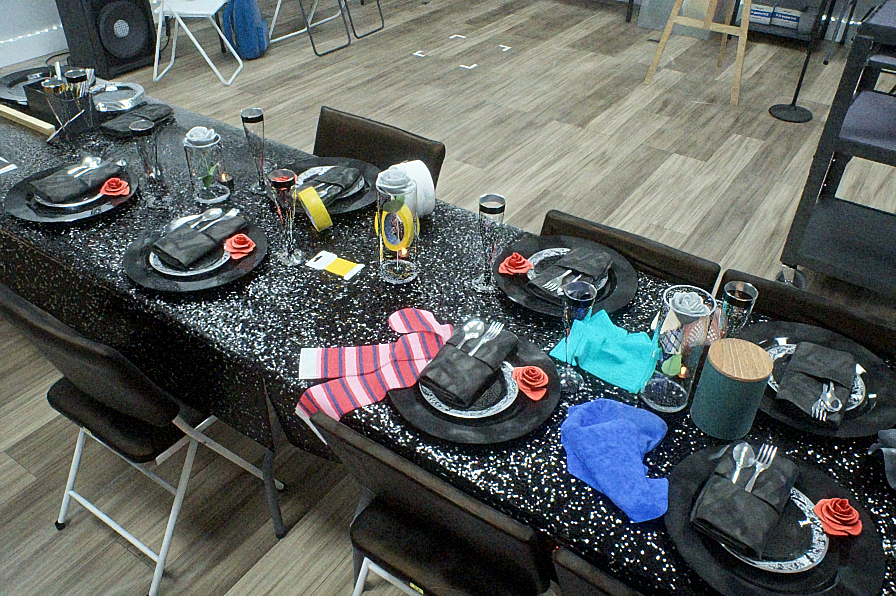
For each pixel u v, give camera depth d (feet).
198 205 6.506
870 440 4.427
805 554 3.737
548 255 5.876
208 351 5.160
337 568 6.413
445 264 5.846
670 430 4.462
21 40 15.985
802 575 3.678
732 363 4.219
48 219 6.152
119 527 6.297
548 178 12.250
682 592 3.607
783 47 17.859
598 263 5.629
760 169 12.652
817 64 16.935
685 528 3.842
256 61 16.427
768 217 11.359
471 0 20.631
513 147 13.167
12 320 5.010
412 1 20.445
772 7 17.882
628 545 3.814
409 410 4.474
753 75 16.291
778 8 17.909
